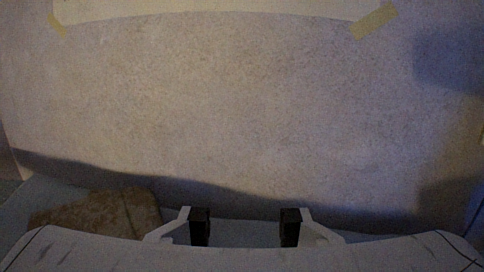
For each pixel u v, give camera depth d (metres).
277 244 0.348
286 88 0.347
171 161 0.455
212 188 0.457
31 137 0.564
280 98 0.355
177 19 0.342
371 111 0.327
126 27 0.365
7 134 0.609
